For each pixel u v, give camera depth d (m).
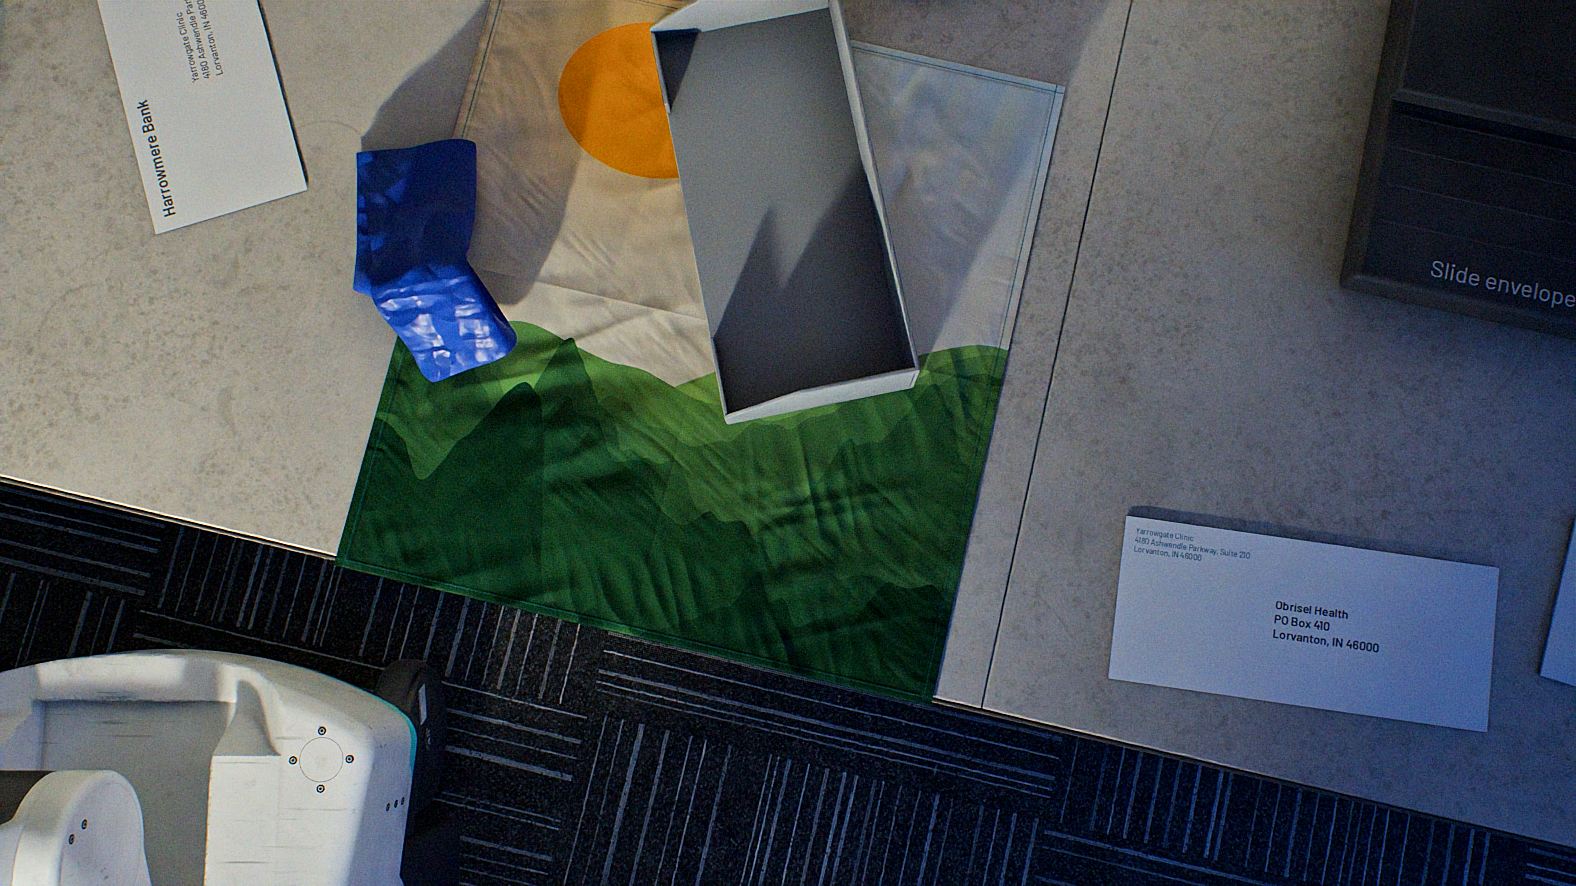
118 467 0.879
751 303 0.887
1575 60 0.861
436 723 1.687
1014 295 0.893
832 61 0.910
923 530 0.872
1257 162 0.906
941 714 1.751
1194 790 1.738
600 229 0.899
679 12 0.879
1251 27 0.919
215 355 0.889
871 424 0.881
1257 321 0.891
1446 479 0.877
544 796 1.737
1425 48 0.862
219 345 0.890
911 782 1.739
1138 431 0.882
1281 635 0.862
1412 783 0.851
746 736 1.747
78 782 1.163
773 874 1.724
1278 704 0.858
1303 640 0.862
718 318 0.886
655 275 0.895
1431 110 0.875
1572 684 0.856
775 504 0.874
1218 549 0.870
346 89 0.914
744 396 0.879
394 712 1.497
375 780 1.403
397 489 0.875
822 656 0.861
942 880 1.723
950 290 0.893
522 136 0.908
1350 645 0.861
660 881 1.722
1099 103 0.912
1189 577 0.867
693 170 0.900
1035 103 0.911
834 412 0.882
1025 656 0.862
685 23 0.895
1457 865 1.725
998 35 0.919
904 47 0.917
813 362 0.882
